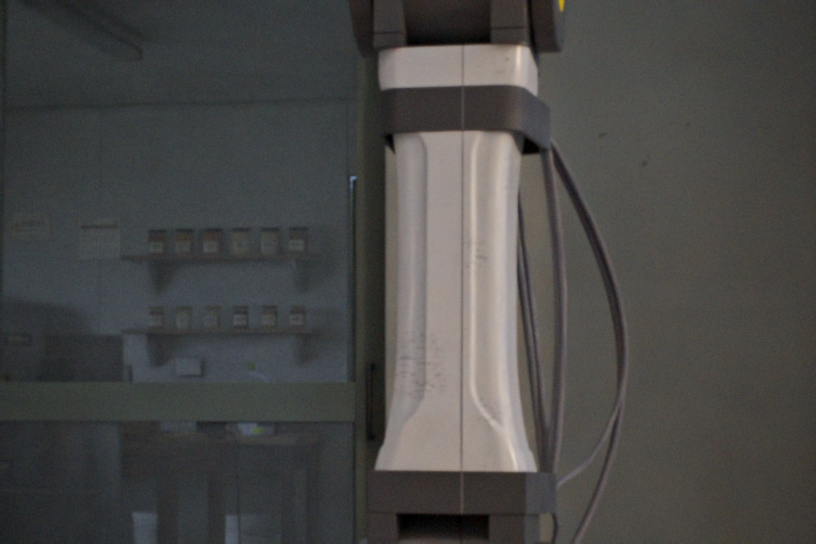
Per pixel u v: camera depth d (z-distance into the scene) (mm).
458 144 708
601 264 787
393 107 715
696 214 3142
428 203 707
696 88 3155
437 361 699
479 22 720
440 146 709
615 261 3161
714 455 3113
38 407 3411
